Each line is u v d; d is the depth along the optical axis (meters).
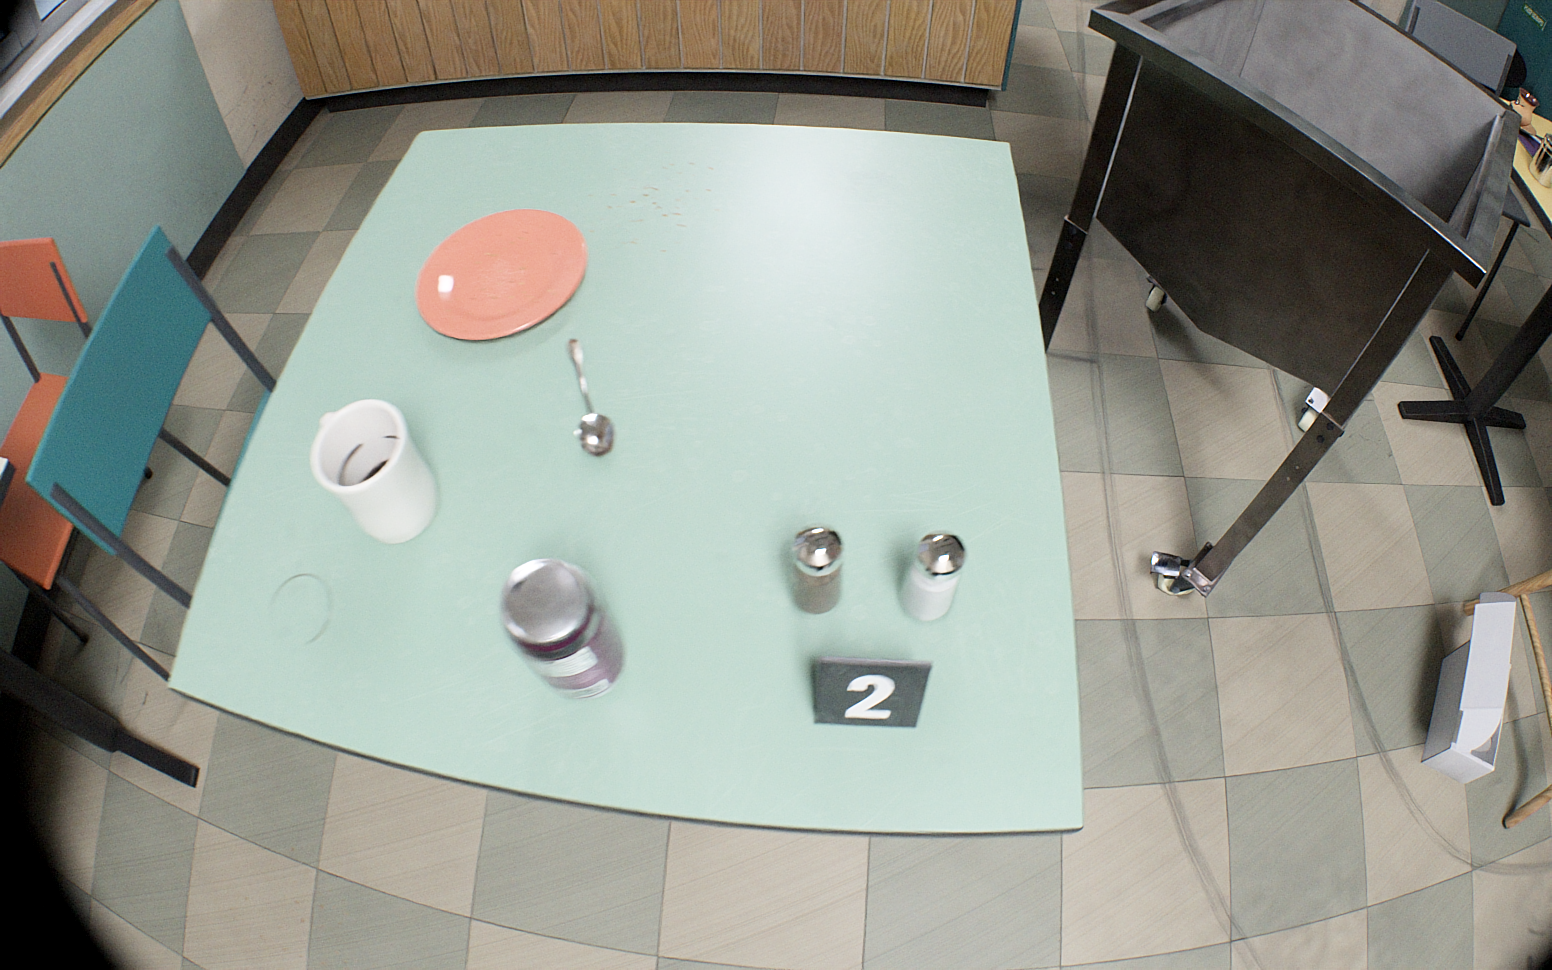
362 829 1.073
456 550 0.601
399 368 0.706
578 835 1.119
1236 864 1.089
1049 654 0.571
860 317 0.757
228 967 0.853
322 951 0.923
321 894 0.987
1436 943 0.926
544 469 0.650
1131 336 1.764
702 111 2.217
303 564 0.581
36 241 0.773
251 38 1.827
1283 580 1.410
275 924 0.932
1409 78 1.037
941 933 1.049
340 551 0.592
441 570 0.590
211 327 1.712
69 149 1.172
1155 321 1.796
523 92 2.276
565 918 1.033
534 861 1.085
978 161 0.907
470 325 0.721
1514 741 1.153
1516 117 0.896
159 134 1.512
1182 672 1.306
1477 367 1.780
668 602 0.587
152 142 1.490
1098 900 1.072
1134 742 1.233
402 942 0.965
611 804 0.495
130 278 0.725
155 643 1.205
